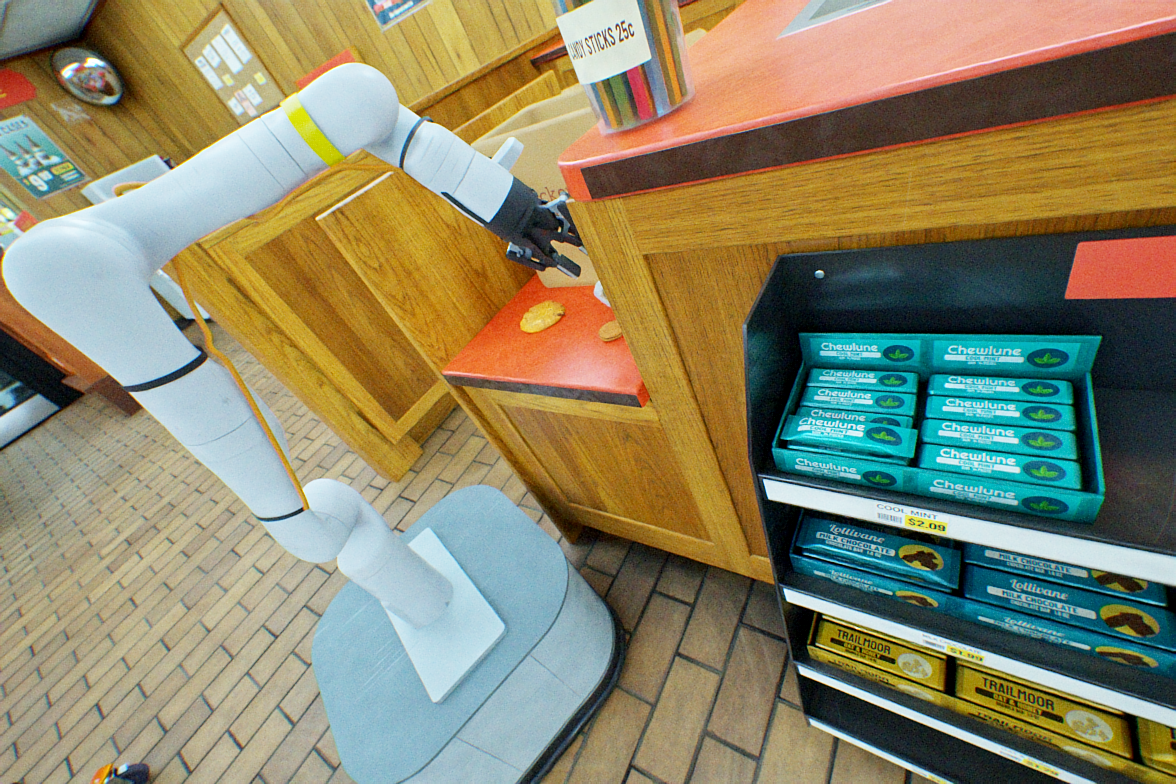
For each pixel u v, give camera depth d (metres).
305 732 1.162
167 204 0.491
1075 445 0.327
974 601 0.416
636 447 0.805
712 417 0.653
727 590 1.043
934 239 0.369
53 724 1.494
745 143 0.360
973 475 0.338
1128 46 0.242
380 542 0.783
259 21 3.208
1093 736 0.449
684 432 0.698
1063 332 0.363
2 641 1.944
